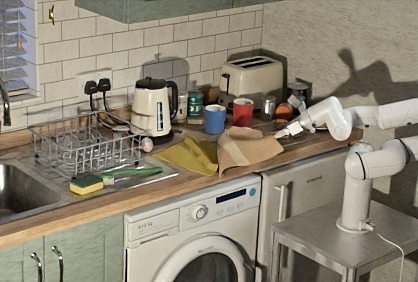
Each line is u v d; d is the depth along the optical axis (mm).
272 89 3890
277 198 3481
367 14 3612
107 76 3548
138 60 3669
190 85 3891
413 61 3489
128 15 3157
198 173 3236
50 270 2914
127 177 3184
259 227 3498
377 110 3198
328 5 3755
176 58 3796
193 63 3866
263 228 3486
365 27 3632
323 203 3676
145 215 3076
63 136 3507
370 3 3590
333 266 3134
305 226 3321
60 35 3398
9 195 3262
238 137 3438
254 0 3526
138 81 3473
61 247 2915
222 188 3287
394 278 3776
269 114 3770
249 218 3433
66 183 3118
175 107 3590
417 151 3148
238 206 3362
